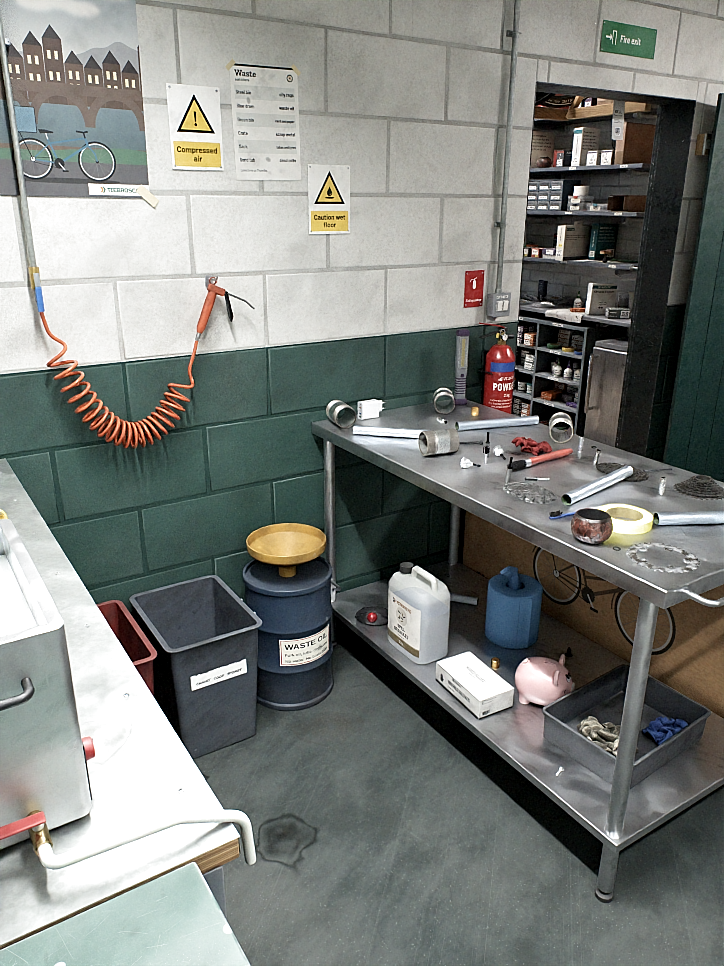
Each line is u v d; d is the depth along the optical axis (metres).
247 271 2.271
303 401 2.509
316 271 2.396
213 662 2.163
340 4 2.182
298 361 2.454
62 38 1.836
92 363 2.108
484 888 1.831
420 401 2.780
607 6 2.703
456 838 1.974
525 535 1.752
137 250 2.082
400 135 2.413
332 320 2.478
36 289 1.922
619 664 2.382
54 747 0.795
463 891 1.823
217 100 2.074
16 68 1.804
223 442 2.396
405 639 2.395
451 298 2.715
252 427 2.436
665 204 3.290
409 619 2.353
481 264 2.744
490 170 2.642
